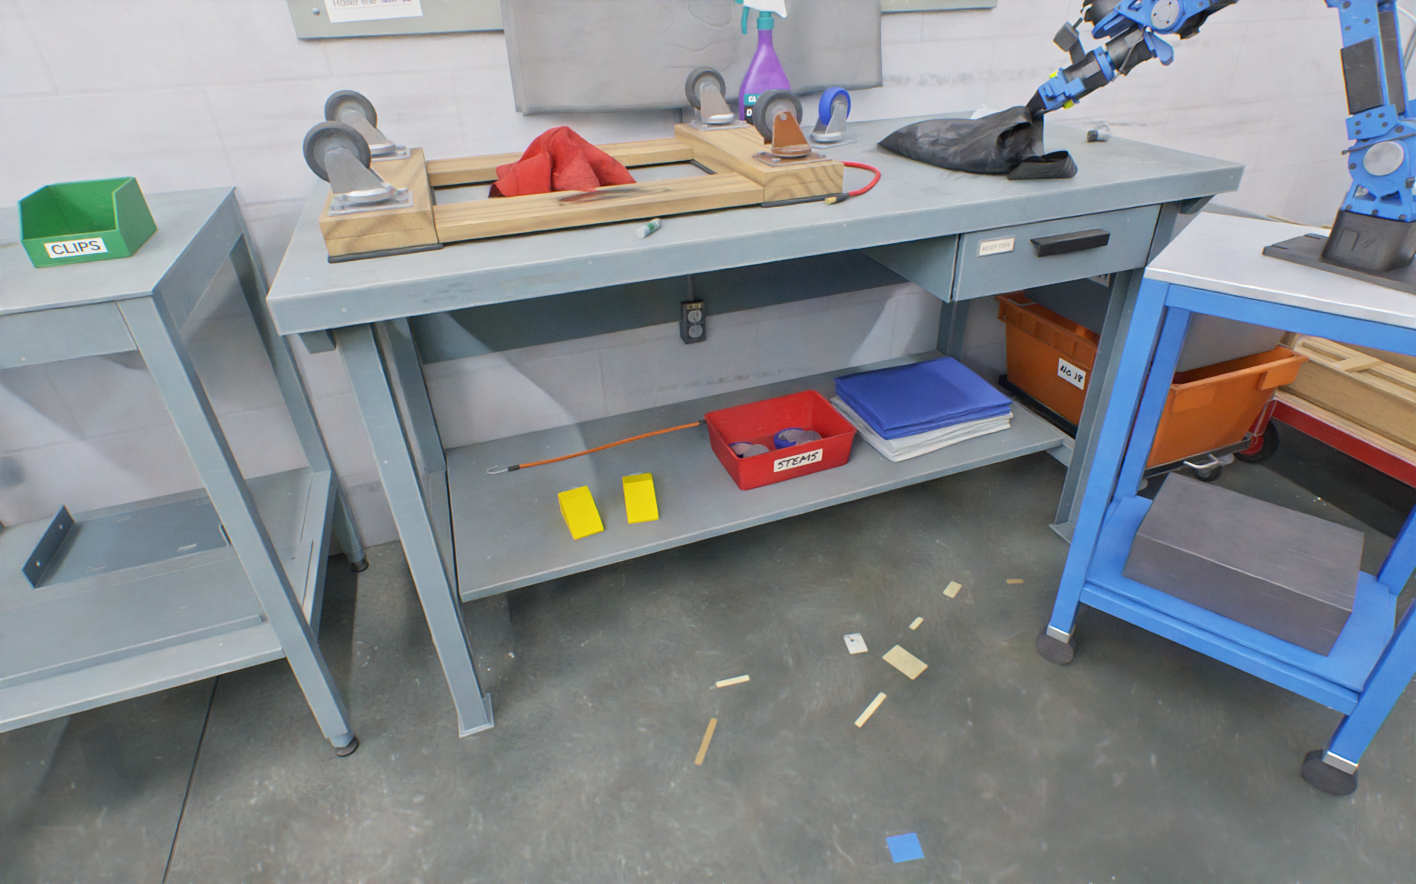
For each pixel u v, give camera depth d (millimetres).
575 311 1687
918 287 2031
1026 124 1286
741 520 1478
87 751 1339
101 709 1417
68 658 1154
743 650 1505
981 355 2235
